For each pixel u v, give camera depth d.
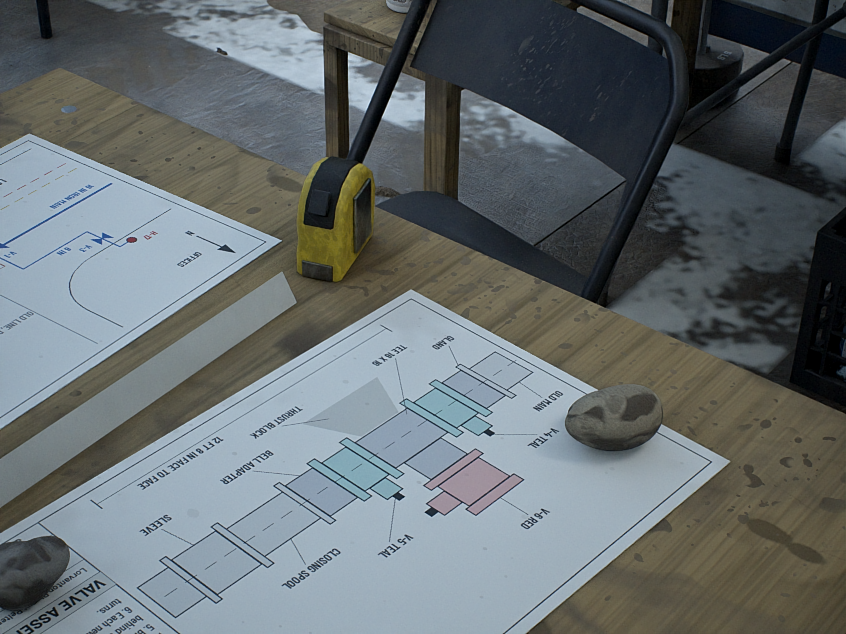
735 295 2.680
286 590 0.909
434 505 0.970
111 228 1.222
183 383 1.067
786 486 0.989
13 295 1.147
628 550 0.941
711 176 3.002
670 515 0.966
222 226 1.227
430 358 1.092
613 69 1.843
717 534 0.953
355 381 1.069
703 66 3.170
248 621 0.889
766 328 2.604
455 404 1.051
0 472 0.967
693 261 2.762
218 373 1.076
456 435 1.024
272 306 1.130
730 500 0.978
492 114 3.194
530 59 1.927
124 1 3.612
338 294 1.155
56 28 3.494
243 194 1.268
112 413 1.027
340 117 2.691
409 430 1.028
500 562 0.930
